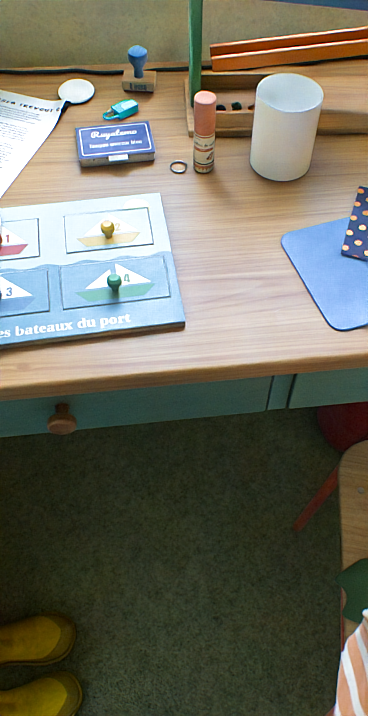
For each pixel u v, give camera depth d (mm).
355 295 690
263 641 1160
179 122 859
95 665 1129
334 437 1345
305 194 785
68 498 1305
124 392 698
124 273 689
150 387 697
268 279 703
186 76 922
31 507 1291
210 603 1195
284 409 1440
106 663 1132
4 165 798
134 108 862
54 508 1292
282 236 738
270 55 809
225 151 827
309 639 1164
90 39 1007
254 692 1112
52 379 621
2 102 872
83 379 622
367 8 769
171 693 1108
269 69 939
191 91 838
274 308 680
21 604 1184
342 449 1360
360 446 923
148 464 1353
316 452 1381
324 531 1281
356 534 848
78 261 698
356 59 960
